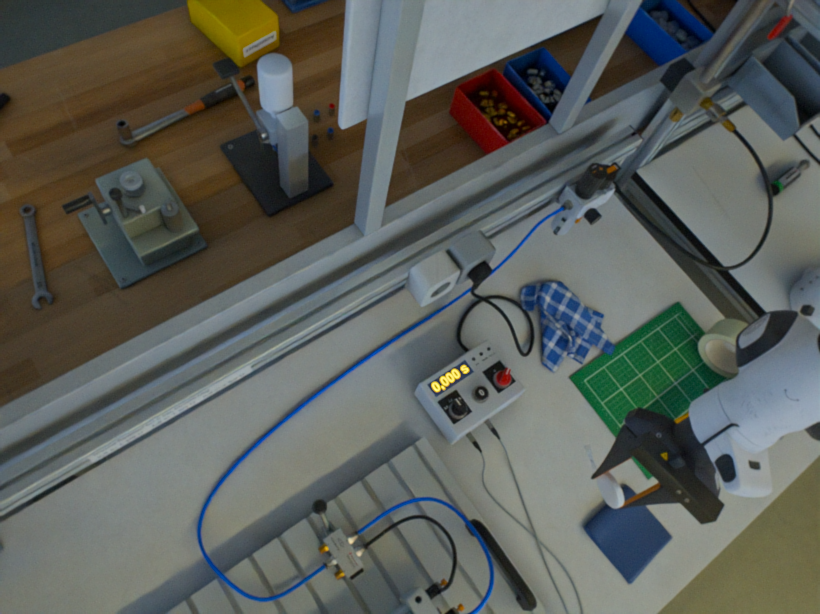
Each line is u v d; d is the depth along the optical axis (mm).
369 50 652
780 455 1143
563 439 1097
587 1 839
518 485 1050
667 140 1337
